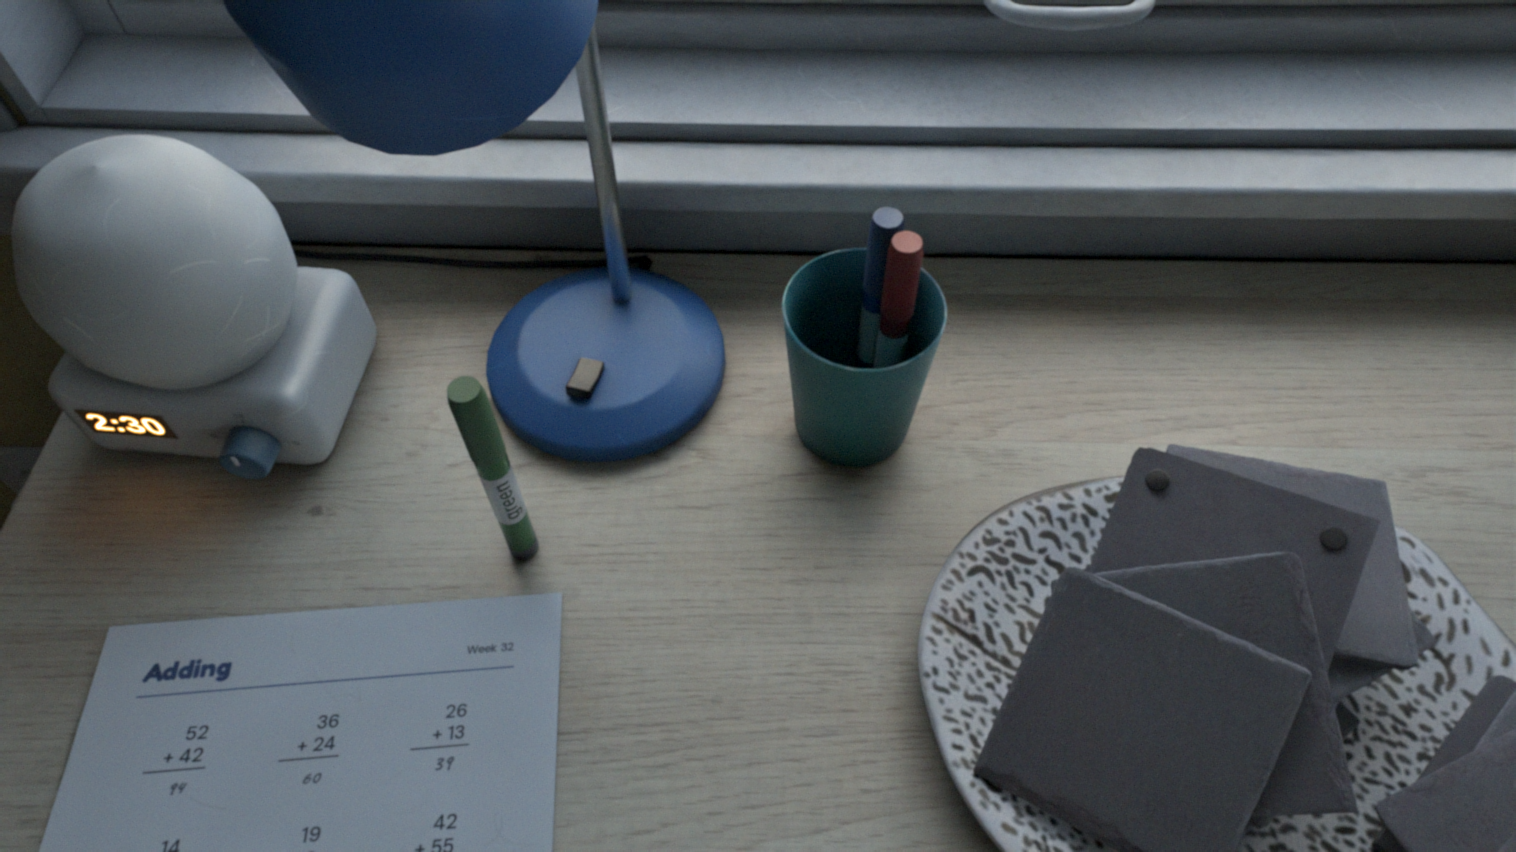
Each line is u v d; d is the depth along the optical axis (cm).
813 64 64.7
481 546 54.8
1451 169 60.4
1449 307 64.0
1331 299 64.5
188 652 51.4
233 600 53.1
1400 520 55.6
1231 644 42.3
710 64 64.7
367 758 48.5
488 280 65.6
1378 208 60.3
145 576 53.9
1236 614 43.2
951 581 50.6
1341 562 43.5
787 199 60.6
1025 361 61.8
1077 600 44.5
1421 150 61.3
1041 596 51.0
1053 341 62.7
